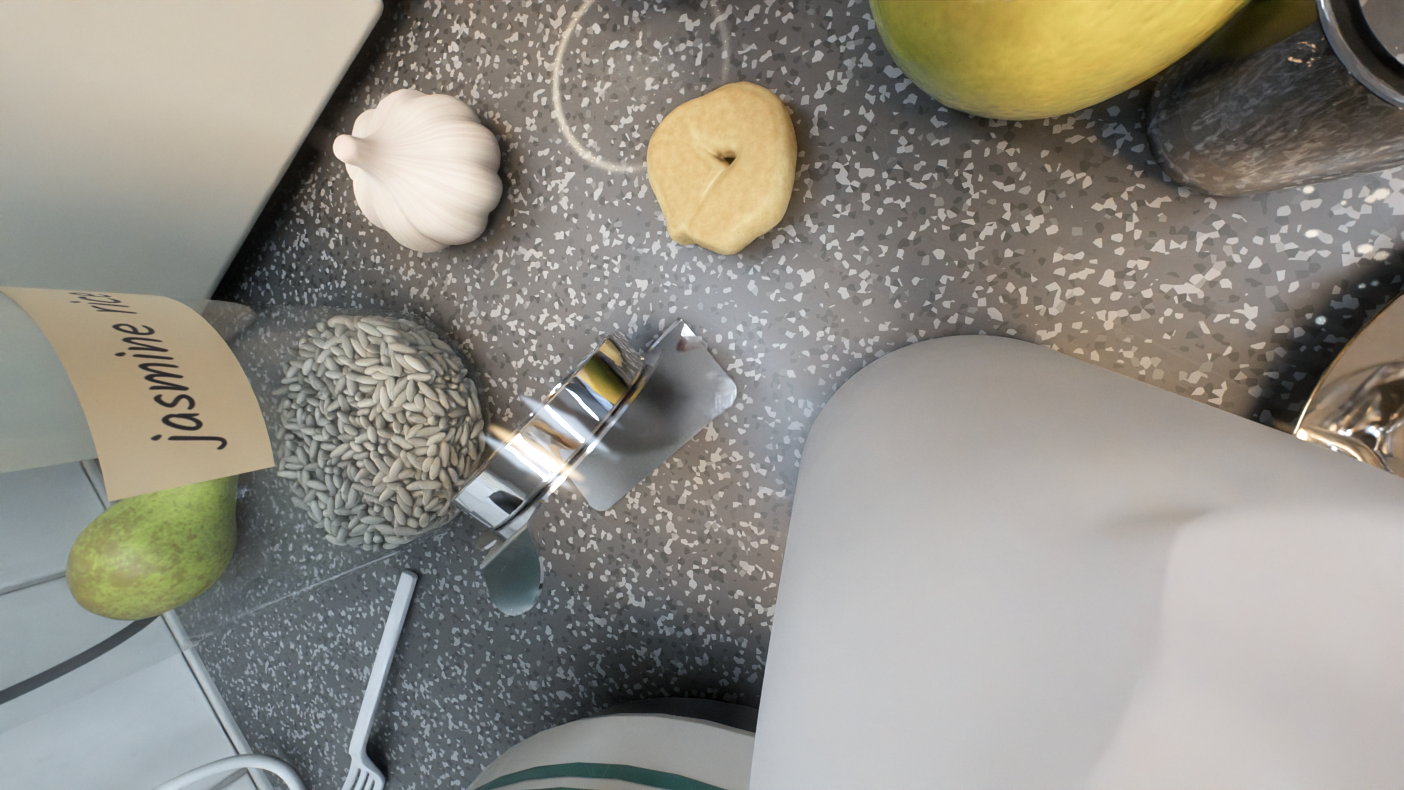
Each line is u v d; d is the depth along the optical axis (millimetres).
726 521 174
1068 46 83
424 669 230
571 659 201
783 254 160
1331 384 109
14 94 140
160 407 107
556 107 181
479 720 221
